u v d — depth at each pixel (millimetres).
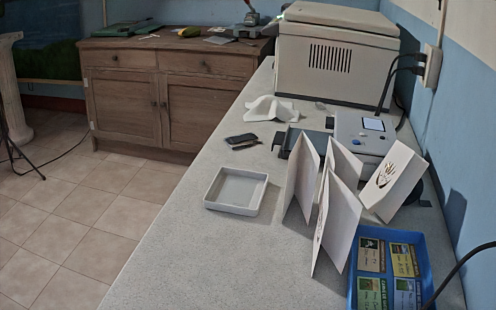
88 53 1985
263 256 590
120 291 506
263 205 712
